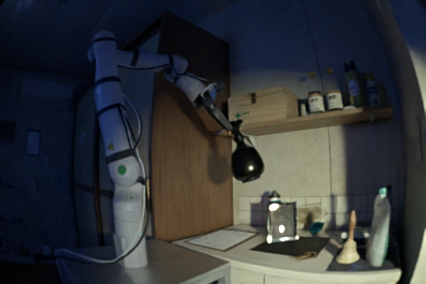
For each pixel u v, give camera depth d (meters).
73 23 1.336
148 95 1.105
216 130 1.166
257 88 1.286
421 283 0.238
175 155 1.037
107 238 1.409
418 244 0.326
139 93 1.173
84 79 2.507
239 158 0.702
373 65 0.844
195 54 1.195
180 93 1.092
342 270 0.481
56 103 2.115
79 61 2.015
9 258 1.151
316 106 0.901
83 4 1.150
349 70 0.812
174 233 0.977
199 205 1.119
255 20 1.321
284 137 1.158
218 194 1.236
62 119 2.296
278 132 1.150
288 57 1.163
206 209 1.154
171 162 1.015
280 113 0.957
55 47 1.589
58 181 2.073
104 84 0.575
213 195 1.205
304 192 1.060
